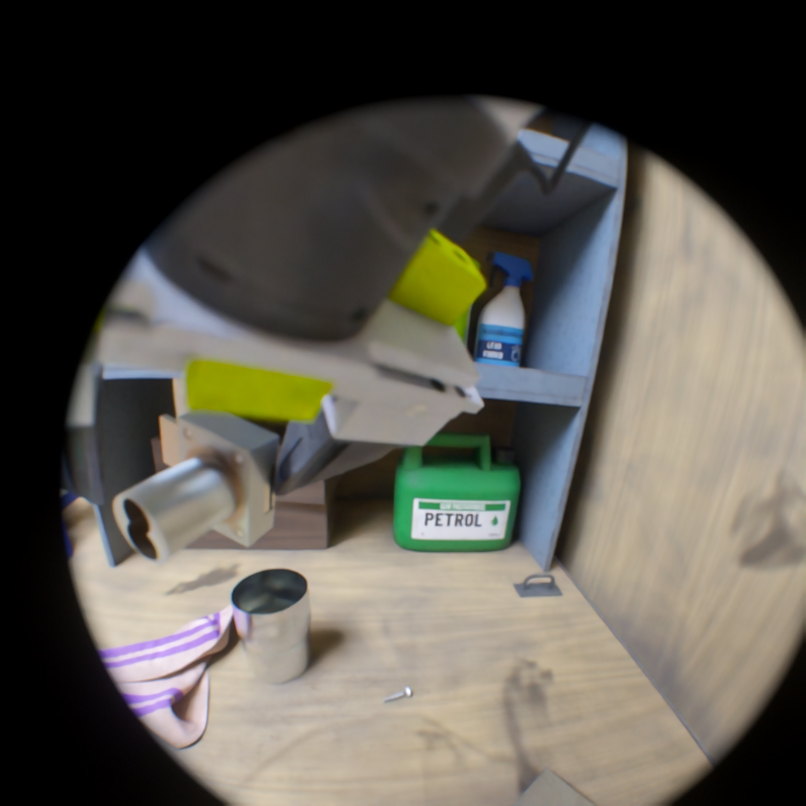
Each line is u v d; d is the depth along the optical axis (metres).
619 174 0.405
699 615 0.387
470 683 0.391
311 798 0.252
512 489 0.641
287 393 0.072
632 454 0.525
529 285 0.742
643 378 0.501
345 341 0.075
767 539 0.309
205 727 0.291
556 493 0.593
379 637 0.444
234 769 0.260
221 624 0.421
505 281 0.641
